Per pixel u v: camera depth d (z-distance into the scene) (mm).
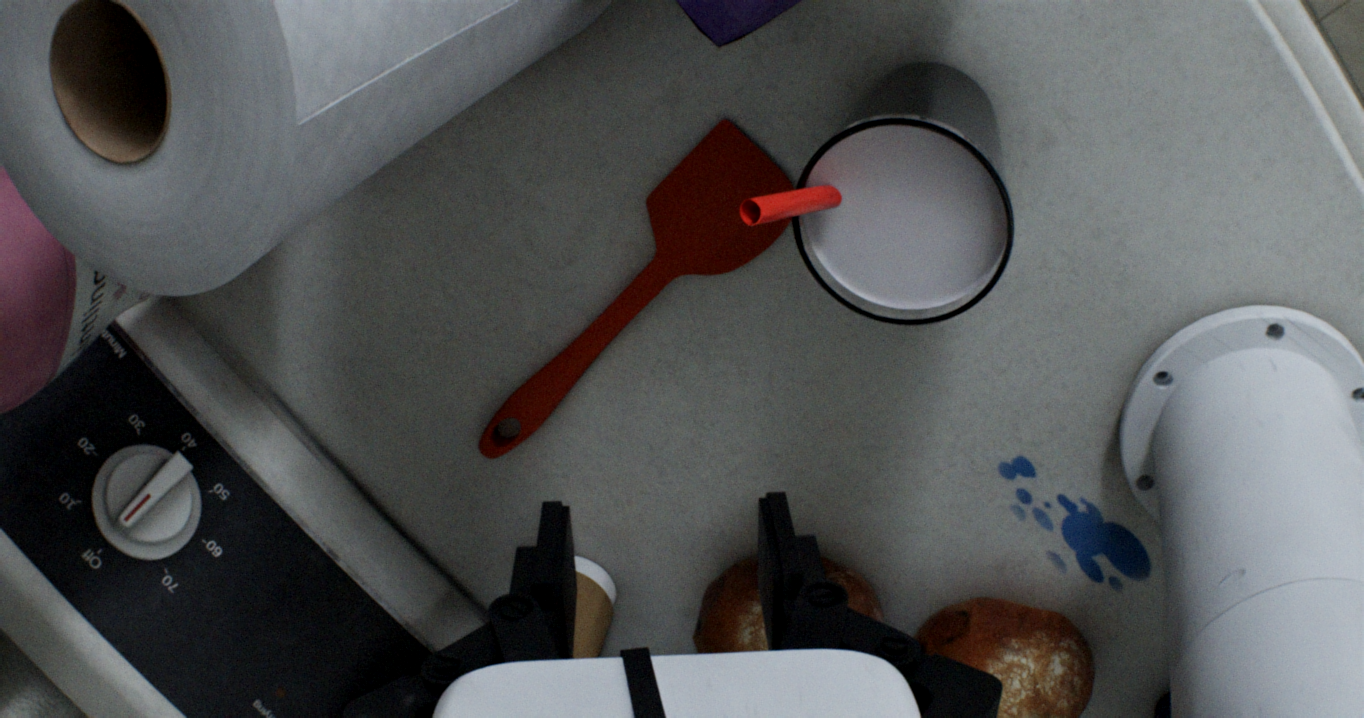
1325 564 288
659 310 499
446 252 520
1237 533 322
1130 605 502
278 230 246
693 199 457
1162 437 419
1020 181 411
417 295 540
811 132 430
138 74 270
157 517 541
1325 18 1059
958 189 327
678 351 508
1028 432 470
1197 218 393
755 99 430
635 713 198
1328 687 247
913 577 536
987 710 218
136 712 517
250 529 586
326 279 555
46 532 510
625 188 471
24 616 510
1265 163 370
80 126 249
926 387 476
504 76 356
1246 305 403
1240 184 379
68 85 246
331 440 620
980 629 504
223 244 251
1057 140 397
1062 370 449
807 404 501
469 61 304
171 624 538
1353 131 453
